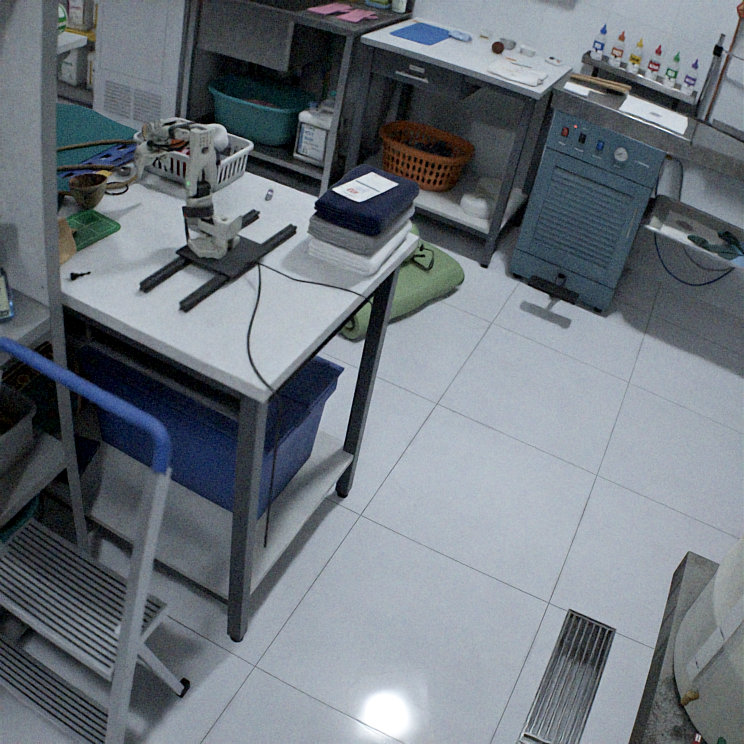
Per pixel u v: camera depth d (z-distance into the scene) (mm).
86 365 1927
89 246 1631
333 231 1695
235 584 1804
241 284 1623
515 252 3529
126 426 2033
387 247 1771
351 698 1908
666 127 2975
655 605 2315
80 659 1368
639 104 3143
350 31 3228
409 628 2107
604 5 3309
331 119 3615
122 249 1644
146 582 1301
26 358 1246
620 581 2367
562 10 3404
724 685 1736
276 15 3317
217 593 1868
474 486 2570
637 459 2826
